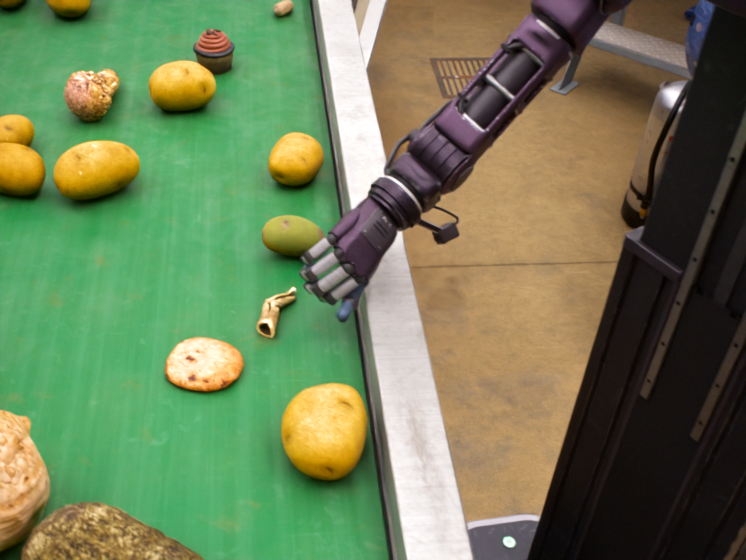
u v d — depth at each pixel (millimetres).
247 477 888
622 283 1058
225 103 1414
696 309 977
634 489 1174
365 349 1033
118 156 1190
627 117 3084
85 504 757
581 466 1253
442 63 3330
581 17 939
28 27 1587
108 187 1195
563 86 3209
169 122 1368
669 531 1146
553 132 2998
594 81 3264
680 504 1111
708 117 883
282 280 1107
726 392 982
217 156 1304
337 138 1285
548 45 958
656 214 983
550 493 1342
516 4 3730
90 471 888
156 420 938
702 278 961
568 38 961
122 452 906
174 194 1232
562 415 2085
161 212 1201
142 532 741
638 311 1053
